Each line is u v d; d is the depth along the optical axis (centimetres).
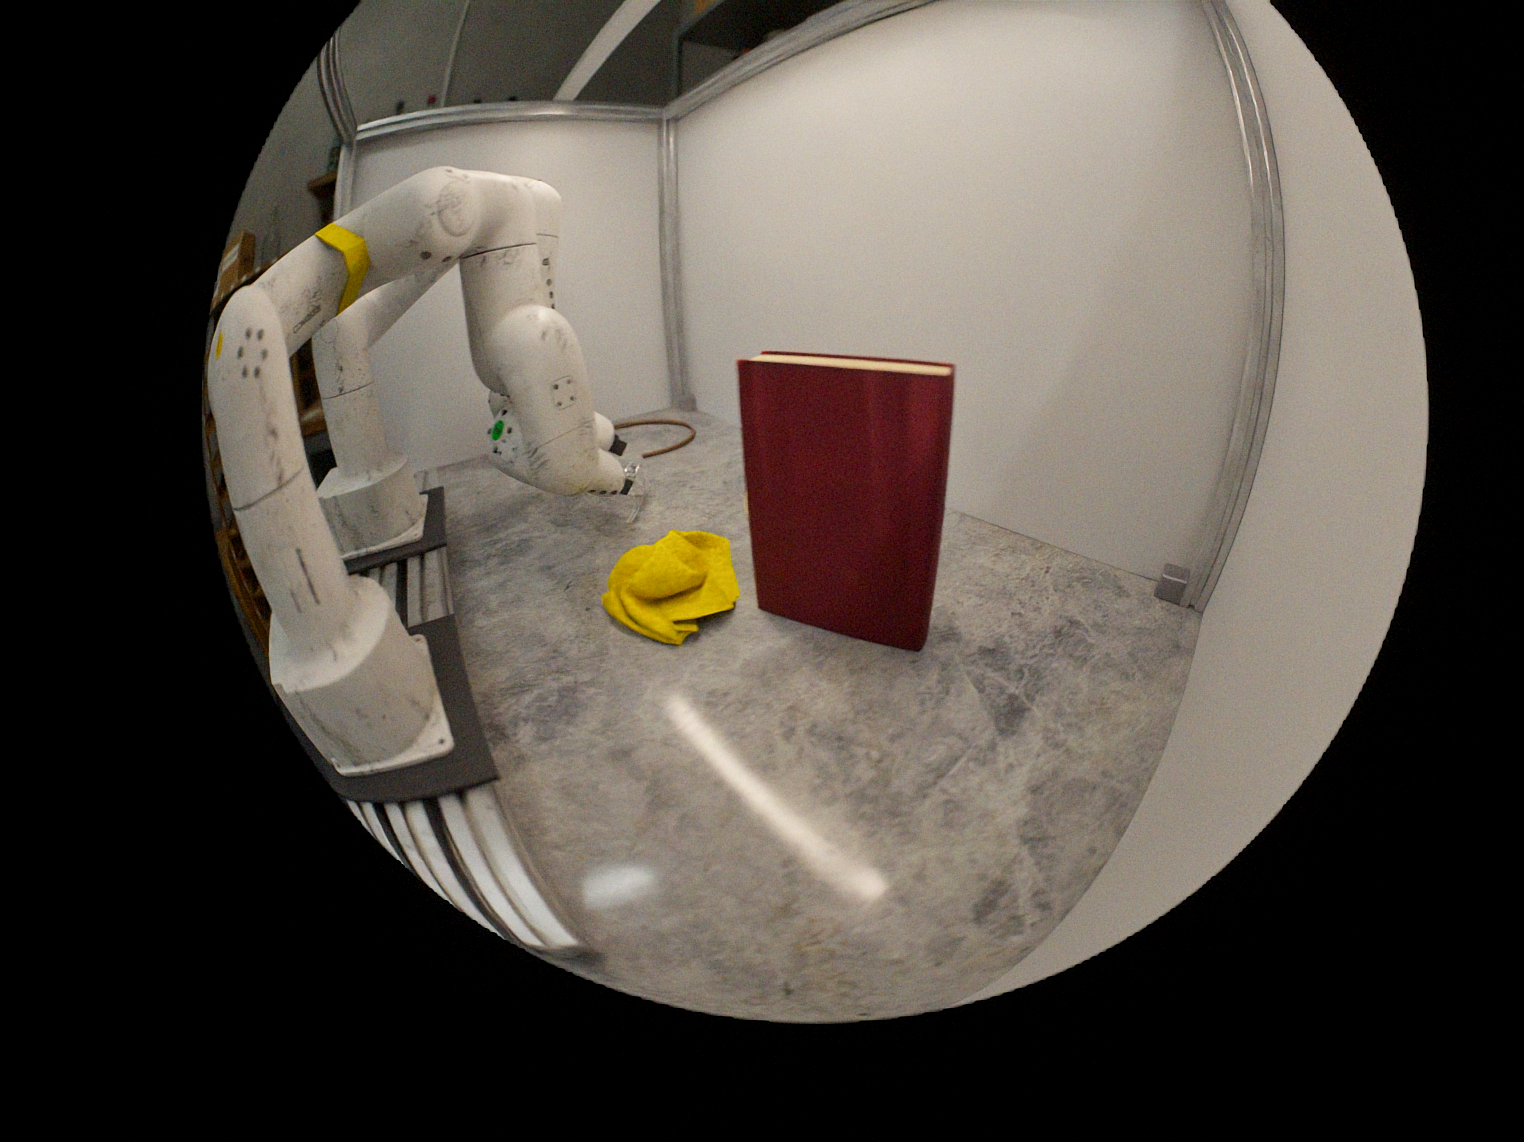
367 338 34.5
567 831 16.4
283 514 10.9
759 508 35.5
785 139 61.5
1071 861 13.7
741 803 20.8
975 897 13.2
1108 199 33.8
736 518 54.8
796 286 67.1
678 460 71.9
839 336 63.1
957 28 38.0
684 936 10.9
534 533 49.5
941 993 5.8
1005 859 15.3
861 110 50.8
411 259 23.6
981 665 31.3
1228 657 16.3
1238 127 21.6
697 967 8.6
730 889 14.7
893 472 29.8
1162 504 35.9
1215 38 18.6
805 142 58.9
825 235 60.6
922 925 11.9
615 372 89.8
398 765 12.5
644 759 23.3
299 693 7.8
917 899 13.8
